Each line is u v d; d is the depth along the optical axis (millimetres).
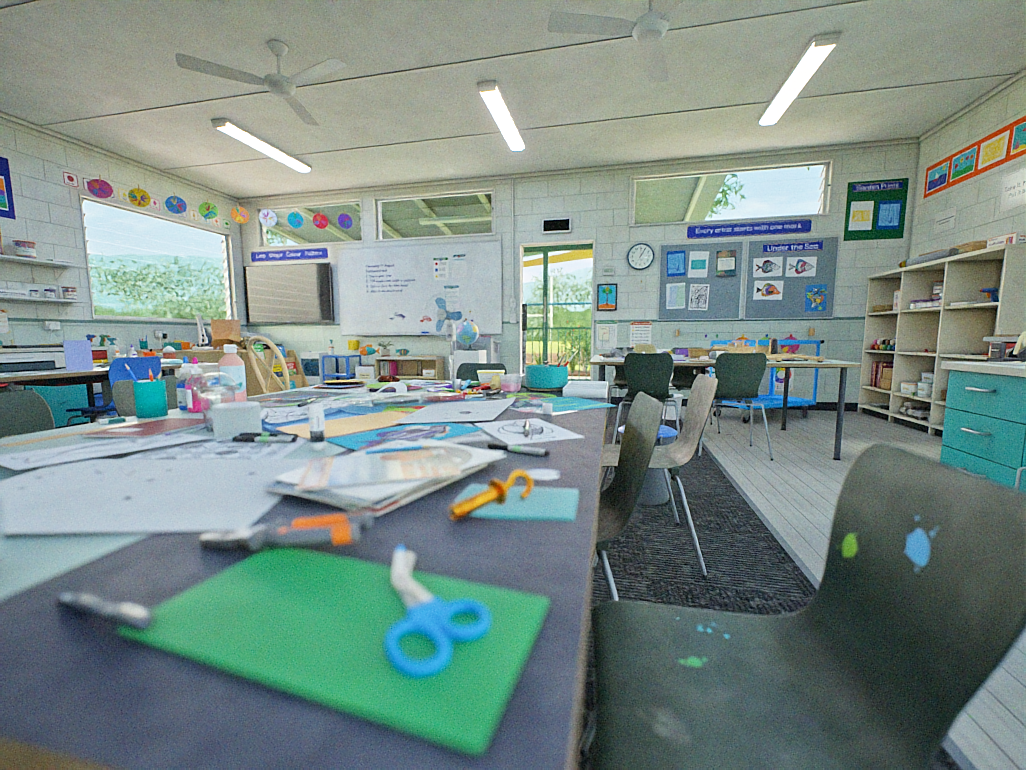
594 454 908
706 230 5296
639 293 5547
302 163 5257
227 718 284
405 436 1063
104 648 349
